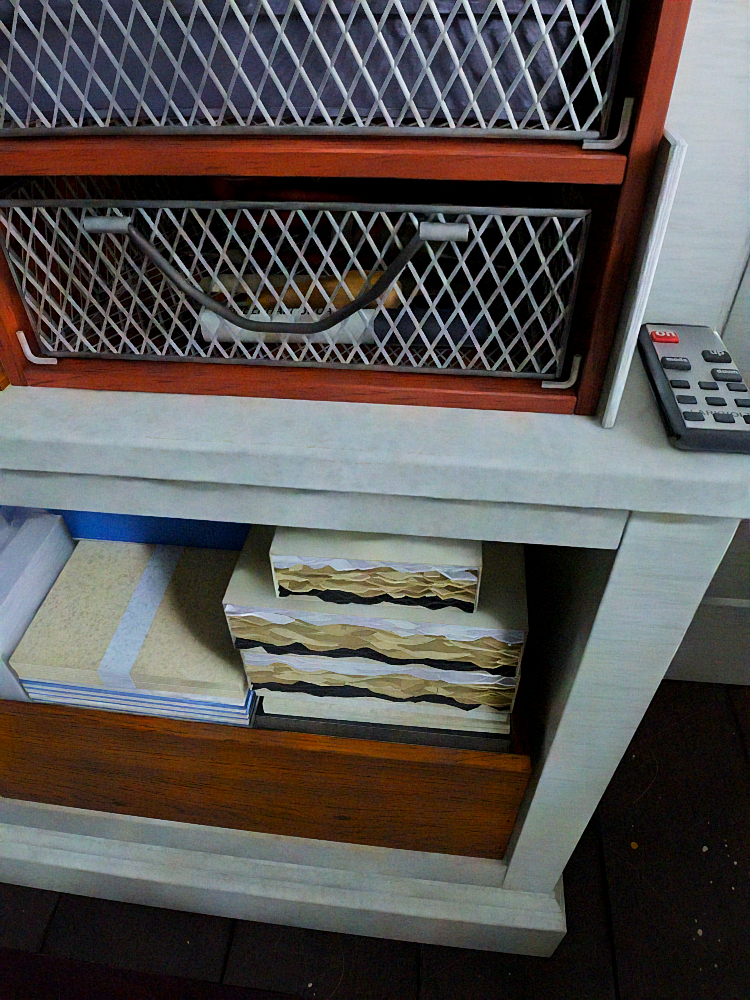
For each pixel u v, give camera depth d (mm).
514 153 222
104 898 749
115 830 649
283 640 446
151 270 390
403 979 689
